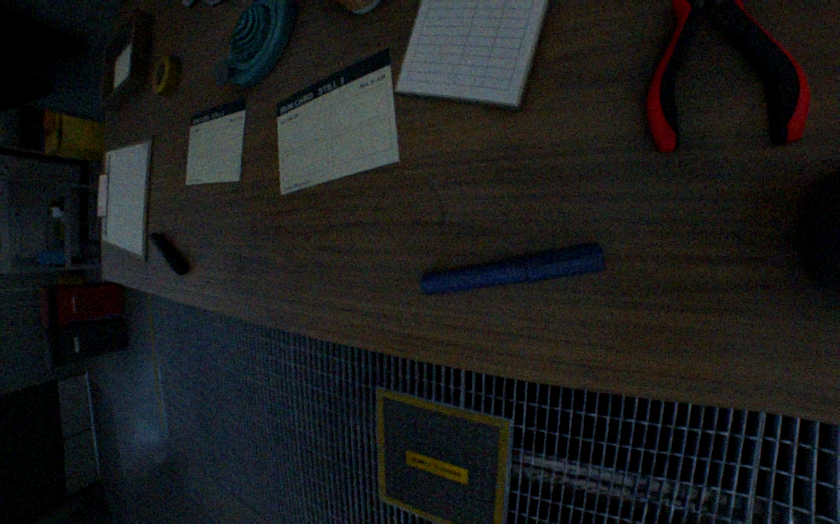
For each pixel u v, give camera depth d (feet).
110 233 1.866
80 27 2.123
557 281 0.640
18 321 10.535
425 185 0.770
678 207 0.536
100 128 7.933
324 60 0.916
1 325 10.185
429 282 0.711
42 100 3.246
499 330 0.698
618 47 0.567
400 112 0.797
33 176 9.811
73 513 11.912
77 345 7.976
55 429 11.596
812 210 0.412
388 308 0.829
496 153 0.690
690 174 0.524
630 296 0.578
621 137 0.576
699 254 0.522
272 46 0.960
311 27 0.943
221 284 1.195
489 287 0.706
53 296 7.467
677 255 0.539
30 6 1.939
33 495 11.141
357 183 0.864
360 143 0.848
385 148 0.812
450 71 0.703
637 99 0.559
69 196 7.345
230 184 1.150
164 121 1.455
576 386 0.626
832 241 0.373
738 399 0.491
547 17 0.625
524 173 0.664
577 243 0.621
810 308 0.441
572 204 0.623
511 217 0.679
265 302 1.064
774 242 0.464
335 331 0.917
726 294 0.502
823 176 0.429
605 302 0.599
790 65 0.416
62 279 10.919
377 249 0.839
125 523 11.229
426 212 0.771
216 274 1.211
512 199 0.677
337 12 0.892
